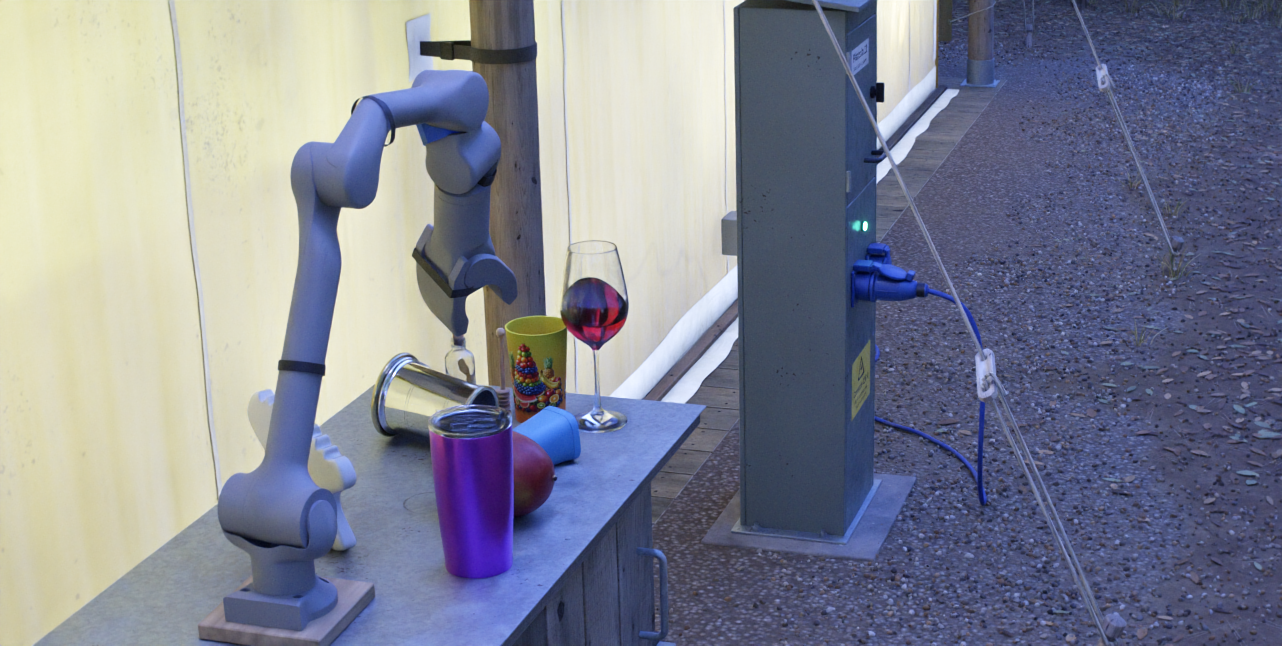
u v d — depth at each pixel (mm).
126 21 2590
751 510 4070
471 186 2224
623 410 2605
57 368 2509
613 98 4466
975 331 3876
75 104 2499
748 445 4027
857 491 4114
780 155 3814
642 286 4761
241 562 2177
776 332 3931
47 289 2476
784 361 3945
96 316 2584
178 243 2766
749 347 3959
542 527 2254
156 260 2713
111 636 2007
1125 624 3432
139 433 2704
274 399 2004
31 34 2396
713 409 4766
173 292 2762
